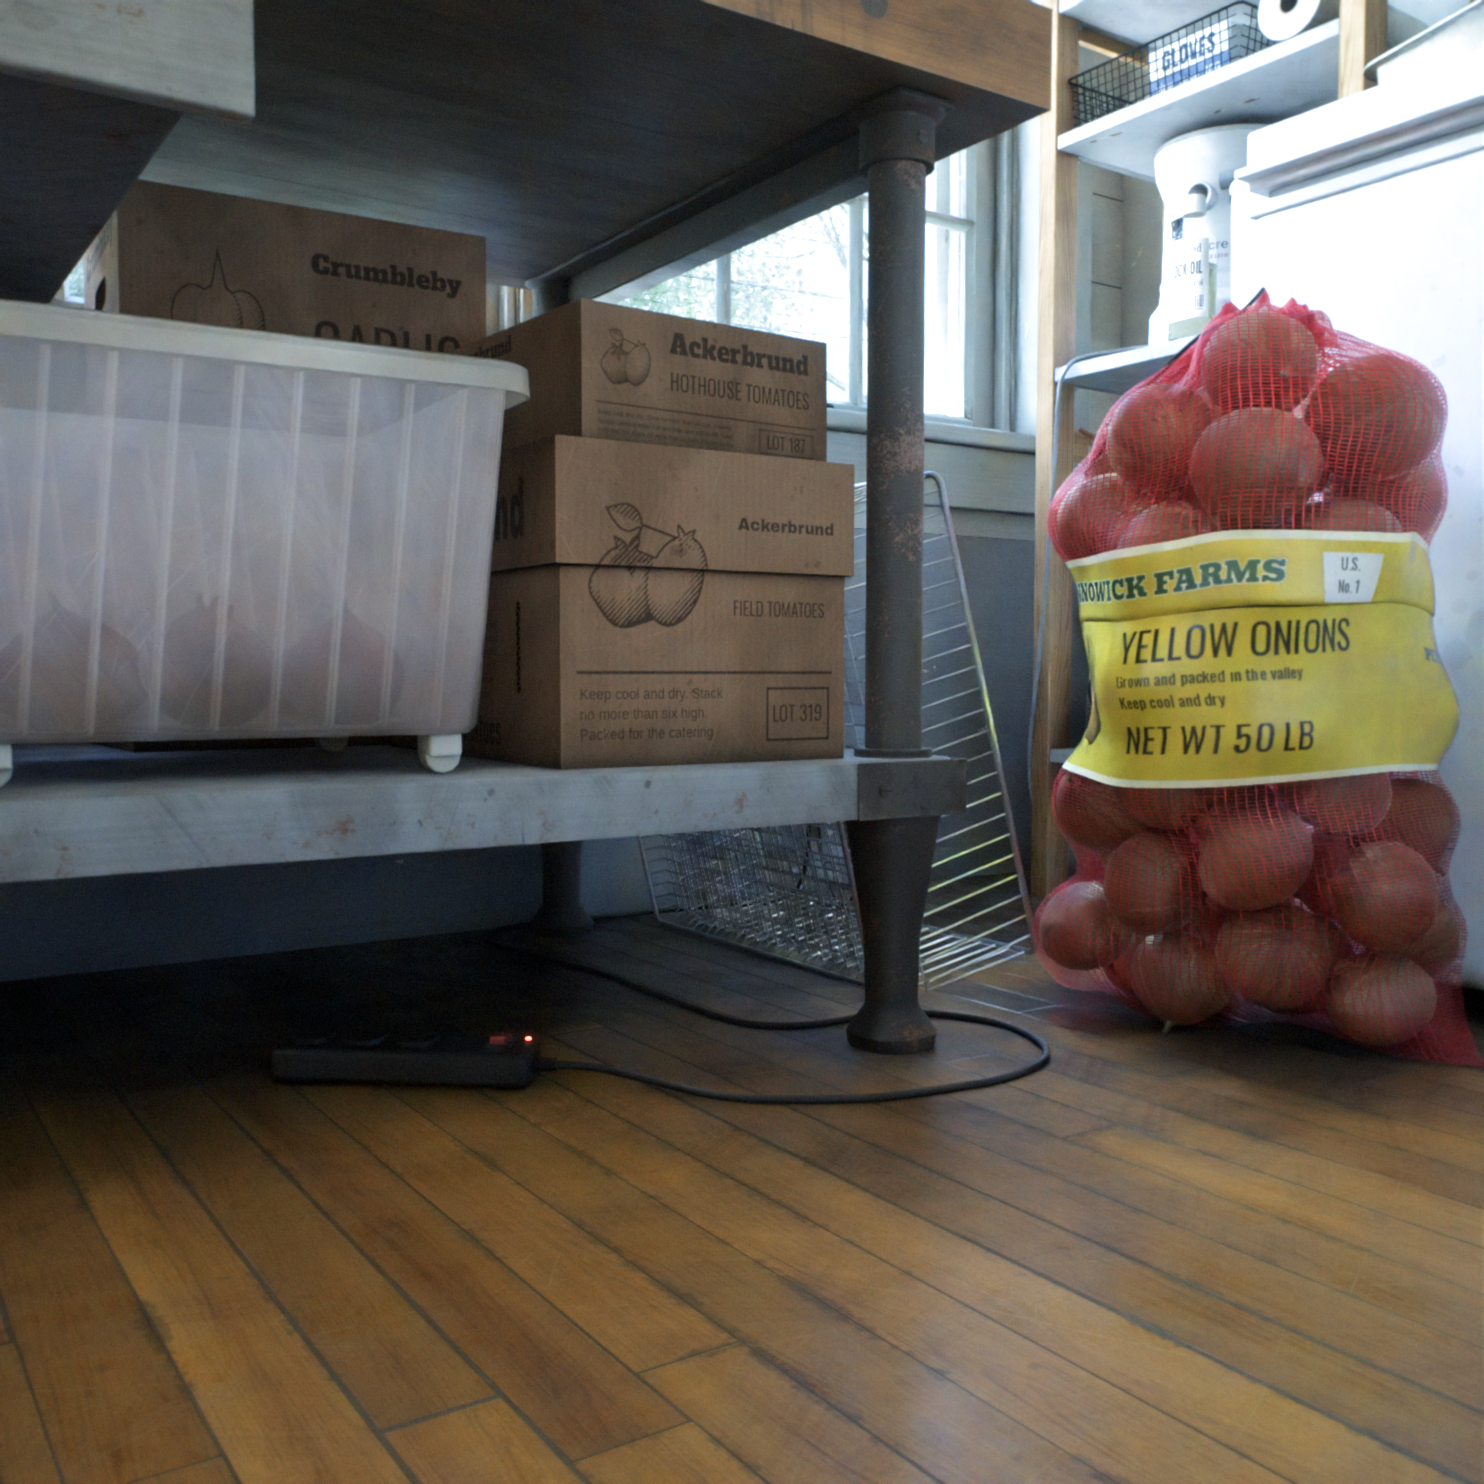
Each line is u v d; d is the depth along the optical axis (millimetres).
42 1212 828
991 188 2254
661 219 1434
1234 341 1138
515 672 1087
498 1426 595
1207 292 1750
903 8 1078
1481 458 1250
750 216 1340
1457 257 1263
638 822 1011
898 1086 1081
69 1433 589
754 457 1096
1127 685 1156
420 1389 625
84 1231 800
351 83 1117
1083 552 1252
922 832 1167
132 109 774
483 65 1083
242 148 1257
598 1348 663
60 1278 738
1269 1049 1188
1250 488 1103
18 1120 997
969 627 1388
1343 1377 637
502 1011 1317
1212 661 1119
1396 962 1147
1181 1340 672
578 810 984
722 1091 1046
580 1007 1333
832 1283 734
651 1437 586
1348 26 1555
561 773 989
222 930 1559
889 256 1149
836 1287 729
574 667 1027
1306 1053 1176
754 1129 979
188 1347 663
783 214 1437
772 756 1124
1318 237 1376
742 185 1333
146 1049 1183
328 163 1294
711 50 1057
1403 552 1120
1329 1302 712
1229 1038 1224
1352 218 1346
